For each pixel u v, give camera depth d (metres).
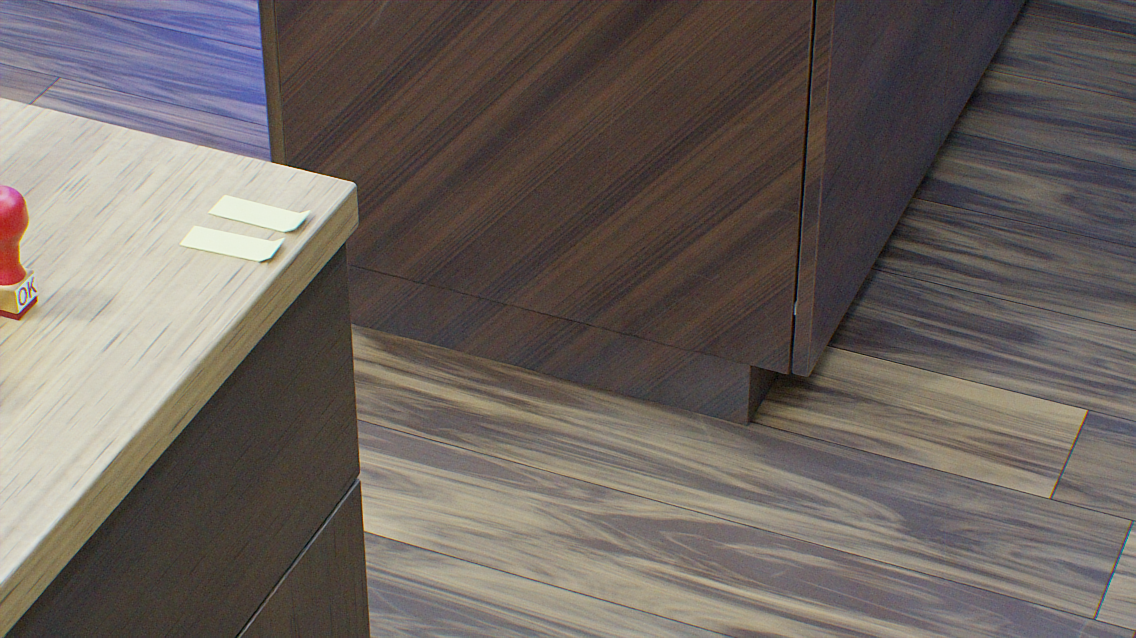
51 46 3.274
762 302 2.570
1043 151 3.079
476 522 2.555
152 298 1.333
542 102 2.538
